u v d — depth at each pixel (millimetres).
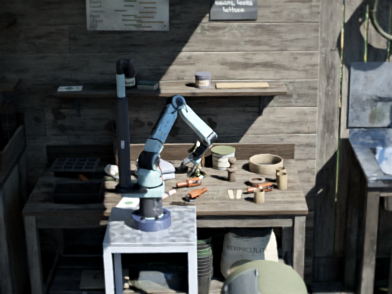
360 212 4697
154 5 4231
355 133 4502
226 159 4308
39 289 4000
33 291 4004
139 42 4302
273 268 2843
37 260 3949
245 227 4171
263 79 4361
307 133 4451
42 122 4449
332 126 4533
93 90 4248
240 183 4156
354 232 4622
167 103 3619
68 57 4332
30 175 4550
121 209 3756
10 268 4078
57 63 4343
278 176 4049
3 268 4056
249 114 4421
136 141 4478
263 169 4250
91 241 4676
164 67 4343
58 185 4051
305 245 4668
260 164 4403
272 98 4390
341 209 4693
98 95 4198
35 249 3930
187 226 3576
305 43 4292
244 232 4101
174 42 4299
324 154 4586
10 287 4090
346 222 4640
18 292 4407
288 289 2731
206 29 4275
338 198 4671
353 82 4441
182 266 4406
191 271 3470
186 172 4309
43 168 4535
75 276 4307
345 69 4429
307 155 4492
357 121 4512
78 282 4246
